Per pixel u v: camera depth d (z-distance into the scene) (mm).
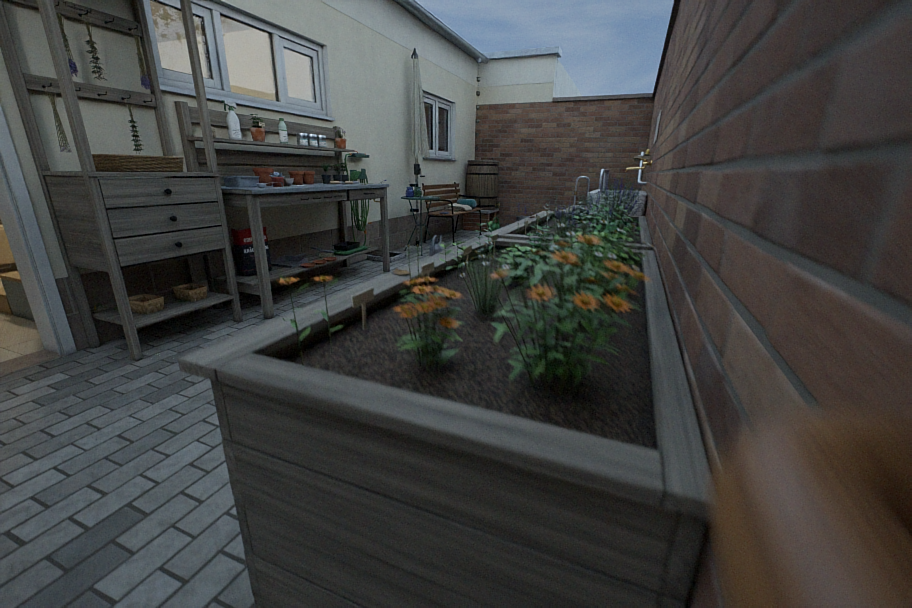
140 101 2449
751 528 92
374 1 4380
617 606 518
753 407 377
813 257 305
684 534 456
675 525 458
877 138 242
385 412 556
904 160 220
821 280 290
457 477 561
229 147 3065
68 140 2195
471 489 558
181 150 2745
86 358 2274
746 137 544
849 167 272
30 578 1064
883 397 204
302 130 3657
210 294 2783
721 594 388
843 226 269
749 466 108
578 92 9501
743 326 442
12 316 2871
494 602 601
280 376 647
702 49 1173
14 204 2045
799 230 335
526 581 565
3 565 1097
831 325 262
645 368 823
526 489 522
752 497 99
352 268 4451
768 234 405
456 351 884
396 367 808
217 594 1035
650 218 2556
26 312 2800
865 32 280
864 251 242
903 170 220
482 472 542
